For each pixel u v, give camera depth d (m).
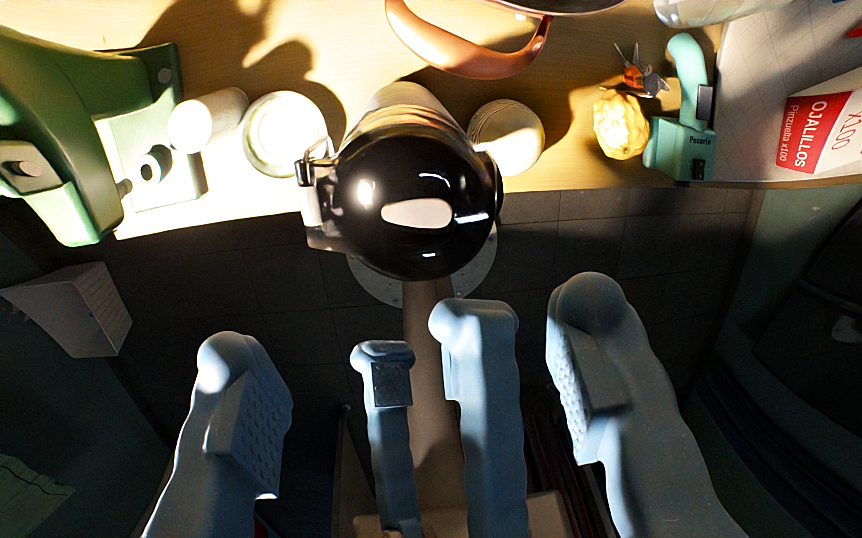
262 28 0.324
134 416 1.690
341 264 1.468
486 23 0.345
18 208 1.191
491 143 0.347
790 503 1.159
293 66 0.350
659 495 0.053
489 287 1.575
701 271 1.647
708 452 1.804
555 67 0.372
